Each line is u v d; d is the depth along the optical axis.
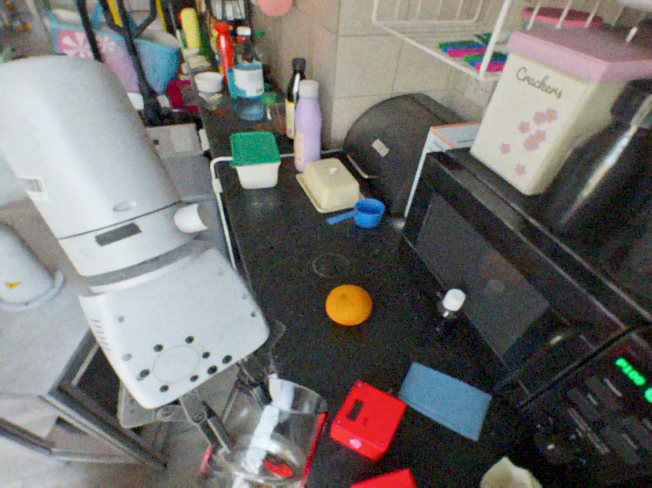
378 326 0.603
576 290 0.365
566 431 0.418
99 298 0.219
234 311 0.268
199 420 0.268
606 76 0.355
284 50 1.235
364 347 0.573
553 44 0.388
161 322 0.236
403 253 0.697
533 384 0.451
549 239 0.418
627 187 0.362
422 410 0.500
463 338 0.572
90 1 5.496
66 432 1.101
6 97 0.183
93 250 0.210
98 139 0.200
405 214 0.823
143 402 0.238
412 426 0.487
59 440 1.083
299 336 0.581
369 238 0.766
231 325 0.266
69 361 0.669
